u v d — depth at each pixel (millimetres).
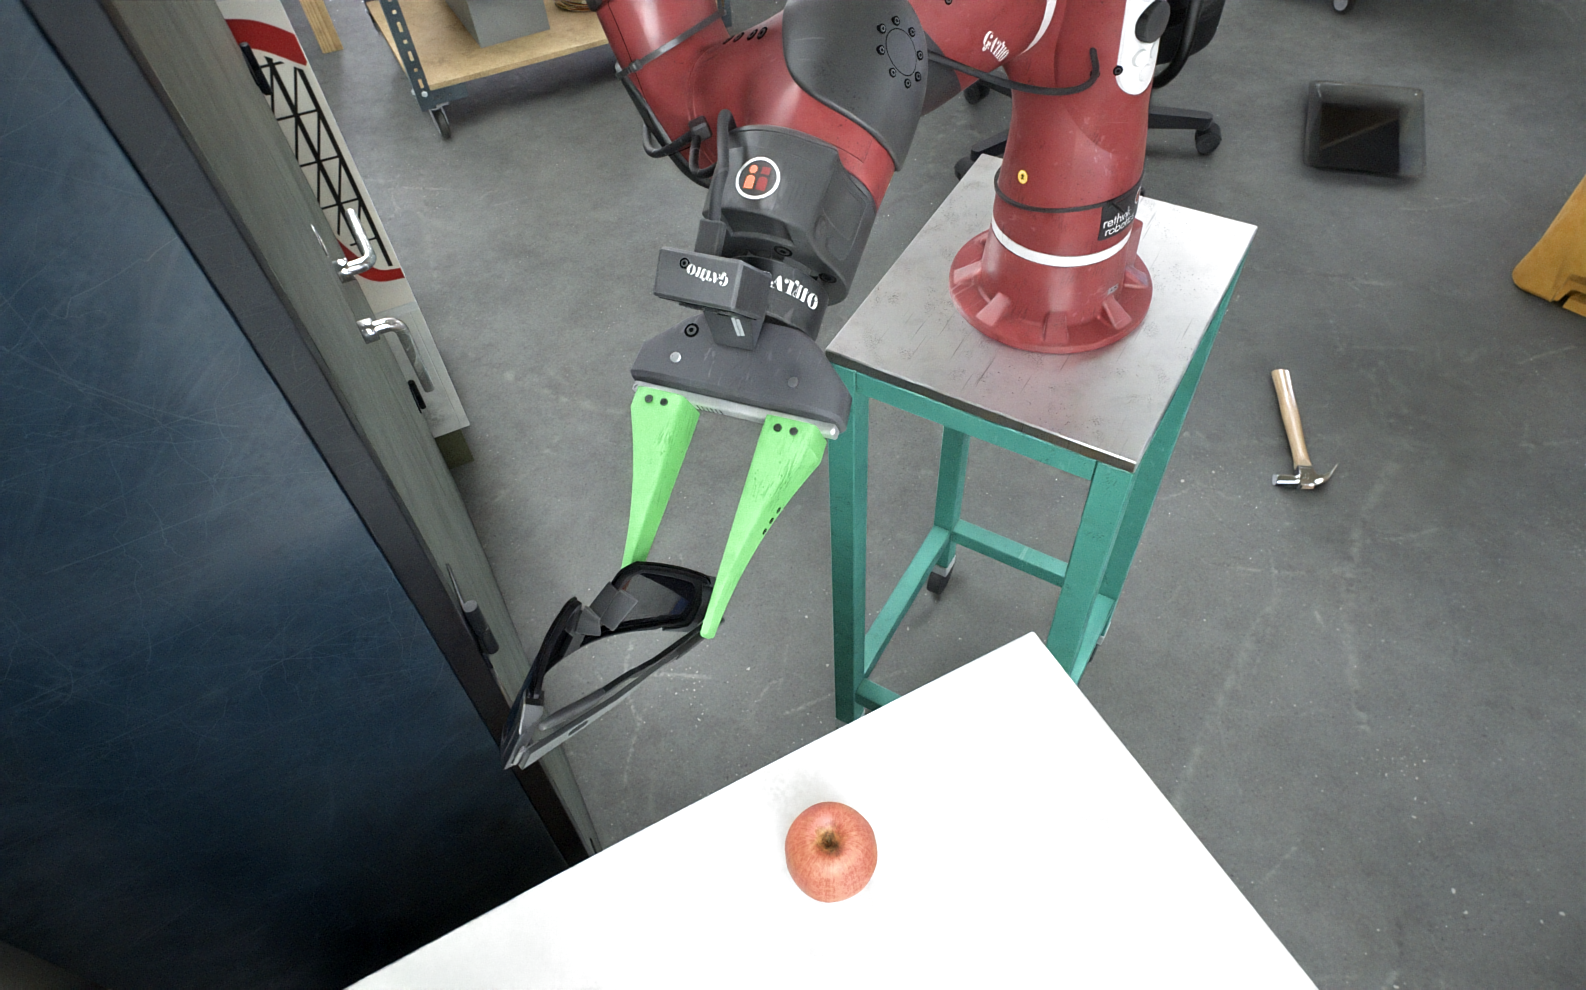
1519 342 2323
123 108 468
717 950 712
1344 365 2300
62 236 492
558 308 2513
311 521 670
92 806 759
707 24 662
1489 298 2415
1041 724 808
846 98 546
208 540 644
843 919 722
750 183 514
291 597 708
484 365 2394
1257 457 2143
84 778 737
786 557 2021
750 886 738
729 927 721
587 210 2760
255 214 629
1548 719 1771
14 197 474
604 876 746
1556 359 2287
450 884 1088
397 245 2686
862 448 1179
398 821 960
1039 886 732
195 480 611
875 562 2006
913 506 2091
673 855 754
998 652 849
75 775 731
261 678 748
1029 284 1030
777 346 540
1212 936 710
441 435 2120
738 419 2260
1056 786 777
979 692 827
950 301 1099
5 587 605
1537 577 1944
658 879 743
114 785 755
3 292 498
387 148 2965
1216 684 1821
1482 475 2095
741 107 607
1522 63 3004
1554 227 2344
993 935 713
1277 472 2116
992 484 2120
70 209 486
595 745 1785
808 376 532
